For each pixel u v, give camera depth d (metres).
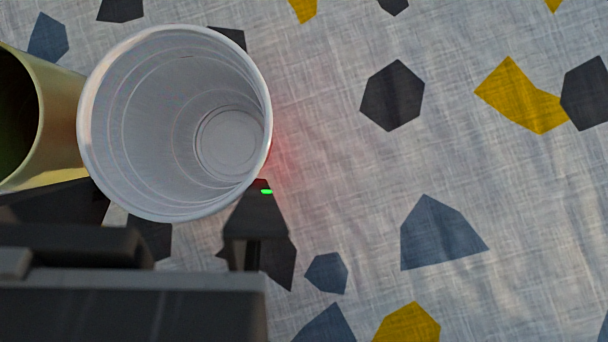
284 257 0.292
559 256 0.278
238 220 0.116
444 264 0.283
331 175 0.291
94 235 0.099
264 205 0.138
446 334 0.282
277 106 0.295
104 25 0.307
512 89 0.283
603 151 0.278
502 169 0.282
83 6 0.308
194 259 0.296
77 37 0.308
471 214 0.283
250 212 0.127
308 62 0.294
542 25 0.283
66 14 0.309
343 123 0.291
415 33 0.289
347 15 0.293
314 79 0.294
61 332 0.087
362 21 0.292
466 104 0.285
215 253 0.295
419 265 0.284
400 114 0.288
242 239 0.108
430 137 0.286
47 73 0.208
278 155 0.294
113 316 0.090
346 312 0.287
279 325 0.290
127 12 0.306
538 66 0.282
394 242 0.286
